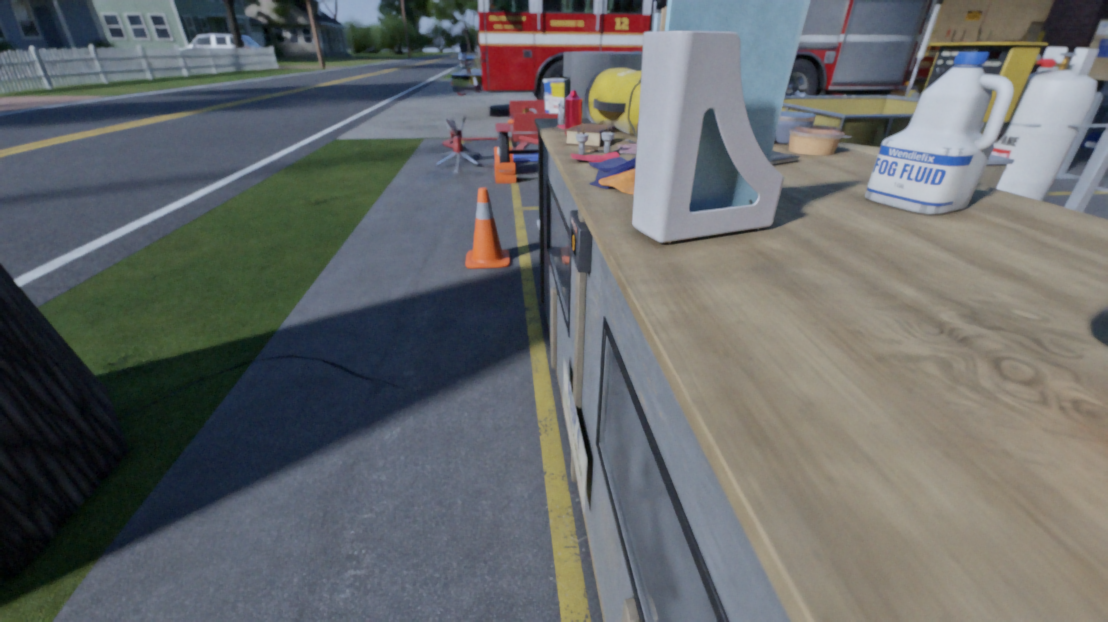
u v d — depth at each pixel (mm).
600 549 1119
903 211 922
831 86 9283
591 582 1213
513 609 1153
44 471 1312
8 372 1249
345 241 3319
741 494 334
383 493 1450
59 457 1358
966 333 525
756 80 714
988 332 527
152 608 1150
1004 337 518
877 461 360
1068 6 8188
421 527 1348
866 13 8759
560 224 2293
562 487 1476
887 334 522
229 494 1442
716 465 371
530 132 4324
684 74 619
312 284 2717
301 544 1299
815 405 417
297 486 1470
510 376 1974
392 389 1892
